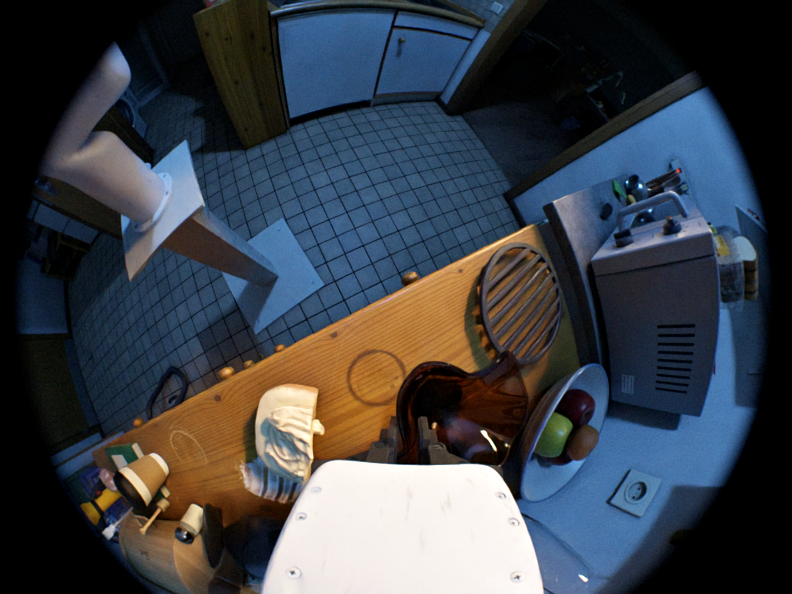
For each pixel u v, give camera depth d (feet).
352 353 0.765
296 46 1.582
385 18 1.501
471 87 3.392
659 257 0.476
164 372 2.550
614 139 1.565
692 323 0.329
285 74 2.059
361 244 3.657
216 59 0.994
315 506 0.190
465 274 0.892
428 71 3.125
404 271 3.798
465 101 3.931
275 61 1.696
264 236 3.237
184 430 0.552
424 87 3.667
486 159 4.533
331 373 0.742
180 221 0.762
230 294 3.073
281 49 1.483
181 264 2.825
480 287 0.858
